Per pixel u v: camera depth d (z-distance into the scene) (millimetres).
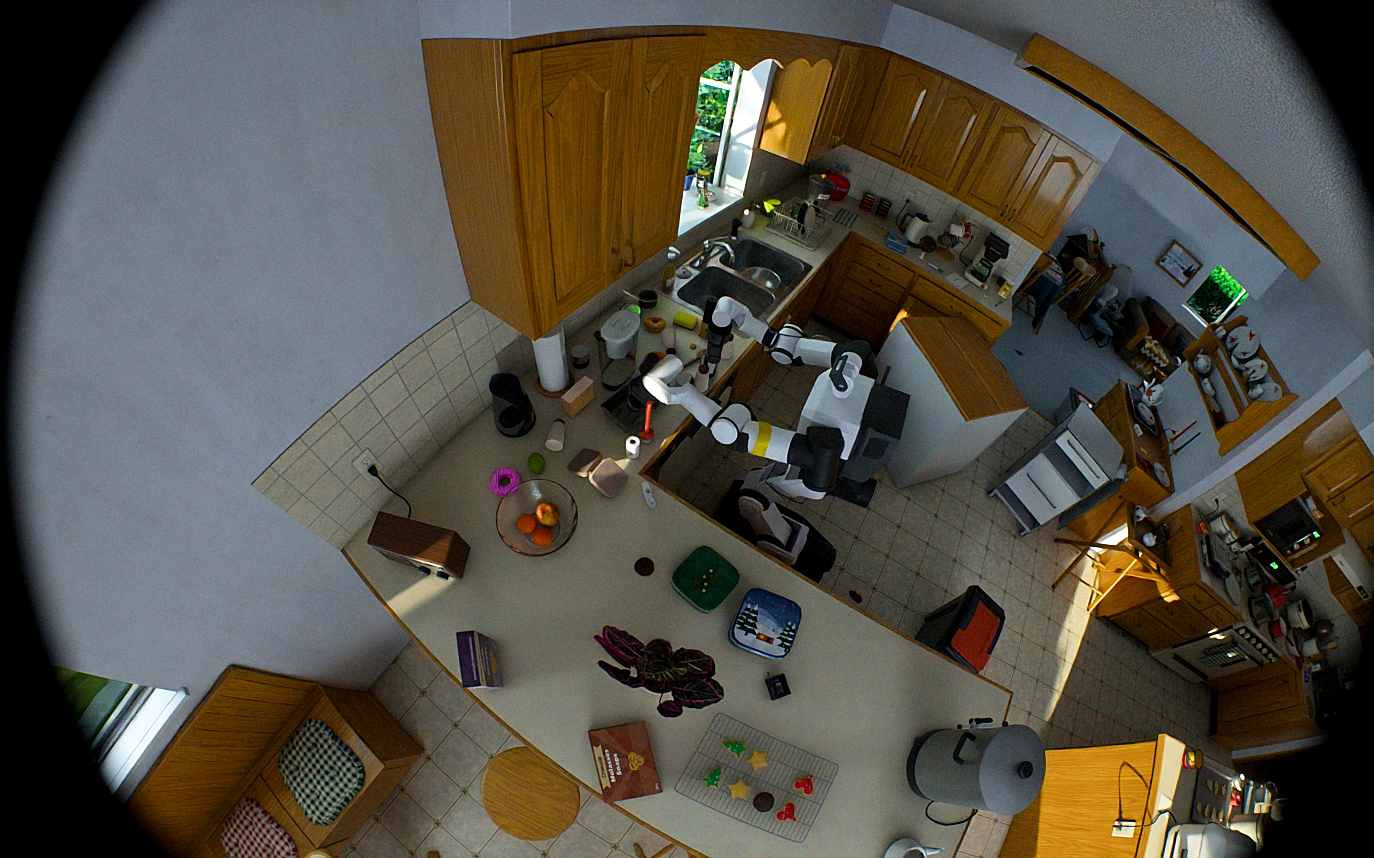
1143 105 716
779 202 2605
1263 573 1452
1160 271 4008
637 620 1177
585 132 809
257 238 532
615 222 1099
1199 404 1944
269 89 398
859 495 1494
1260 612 1290
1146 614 1876
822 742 1021
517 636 1085
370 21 472
